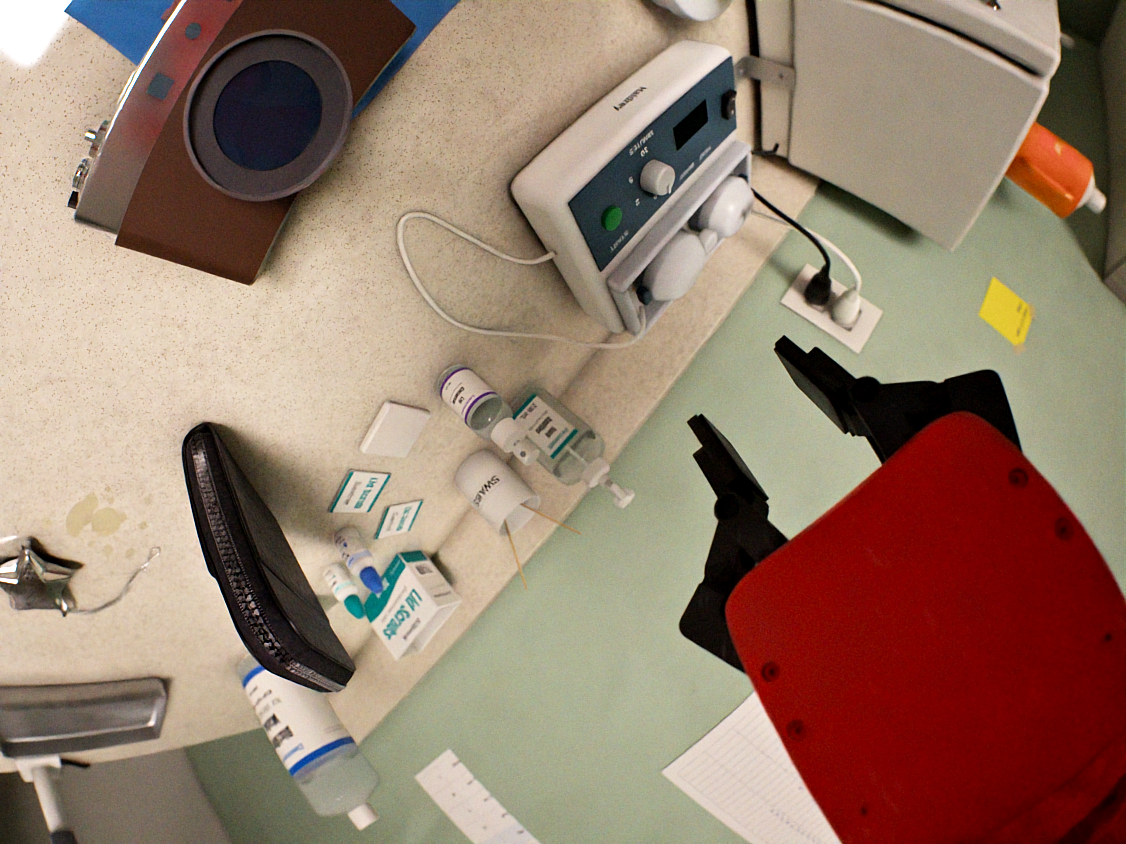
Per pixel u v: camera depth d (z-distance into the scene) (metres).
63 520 0.134
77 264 0.097
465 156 0.226
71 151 0.070
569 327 0.434
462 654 0.502
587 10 0.198
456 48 0.171
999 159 0.201
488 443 0.459
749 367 0.456
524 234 0.306
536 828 0.402
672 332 0.477
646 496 0.467
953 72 0.175
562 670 0.451
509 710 0.460
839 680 0.076
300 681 0.155
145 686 0.223
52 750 0.122
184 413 0.183
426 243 0.249
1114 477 0.228
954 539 0.071
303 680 0.155
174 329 0.156
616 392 0.486
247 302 0.183
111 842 0.304
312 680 0.158
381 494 0.372
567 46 0.212
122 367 0.140
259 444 0.239
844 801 0.058
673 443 0.470
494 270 0.309
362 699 0.518
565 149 0.241
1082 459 0.259
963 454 0.078
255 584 0.143
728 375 0.463
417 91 0.176
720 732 0.368
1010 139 0.177
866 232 0.429
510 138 0.238
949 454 0.082
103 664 0.185
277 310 0.200
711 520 0.435
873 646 0.074
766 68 0.325
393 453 0.339
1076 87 0.262
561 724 0.434
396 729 0.510
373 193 0.201
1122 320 0.240
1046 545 0.052
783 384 0.437
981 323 0.350
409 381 0.316
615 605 0.450
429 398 0.345
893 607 0.075
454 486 0.461
